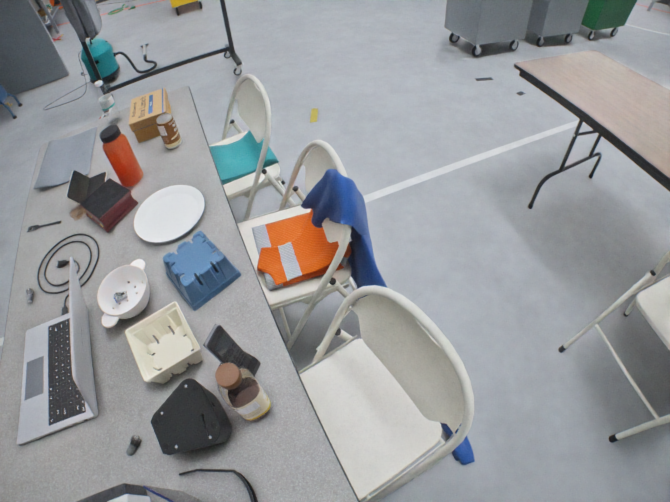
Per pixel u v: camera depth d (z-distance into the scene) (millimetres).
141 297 833
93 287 932
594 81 1549
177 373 780
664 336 1031
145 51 3742
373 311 931
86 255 1004
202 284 871
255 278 934
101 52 3124
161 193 1133
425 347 824
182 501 513
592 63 1683
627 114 1367
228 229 1039
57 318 855
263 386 761
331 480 635
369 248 1142
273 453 671
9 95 3219
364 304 945
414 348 857
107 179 1219
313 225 1379
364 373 1063
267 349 815
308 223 1392
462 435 727
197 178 1183
